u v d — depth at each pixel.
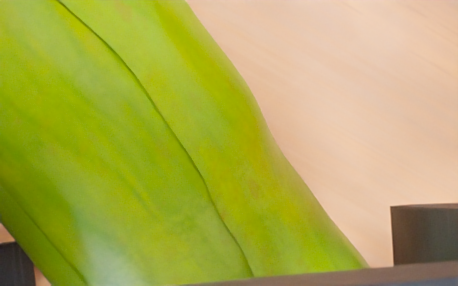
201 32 0.141
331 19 0.176
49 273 0.143
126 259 0.135
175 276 0.137
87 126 0.128
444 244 0.141
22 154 0.130
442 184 0.187
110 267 0.136
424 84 0.182
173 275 0.137
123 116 0.129
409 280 0.051
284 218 0.143
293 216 0.144
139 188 0.132
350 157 0.182
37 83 0.126
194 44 0.137
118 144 0.130
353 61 0.178
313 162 0.180
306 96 0.178
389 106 0.181
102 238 0.134
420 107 0.183
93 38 0.127
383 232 0.186
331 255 0.149
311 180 0.181
